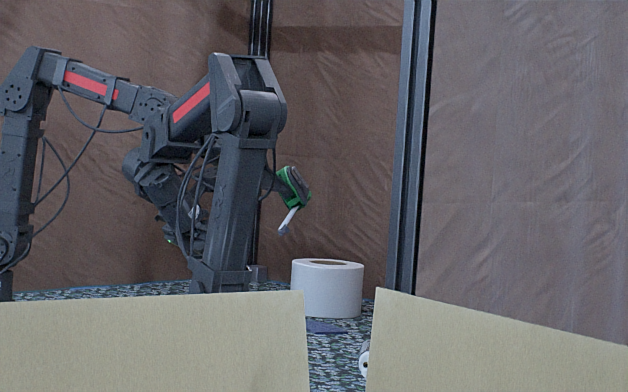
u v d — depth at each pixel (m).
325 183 2.810
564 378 0.655
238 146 1.581
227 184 1.610
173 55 2.750
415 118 1.368
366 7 2.712
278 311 0.813
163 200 1.823
